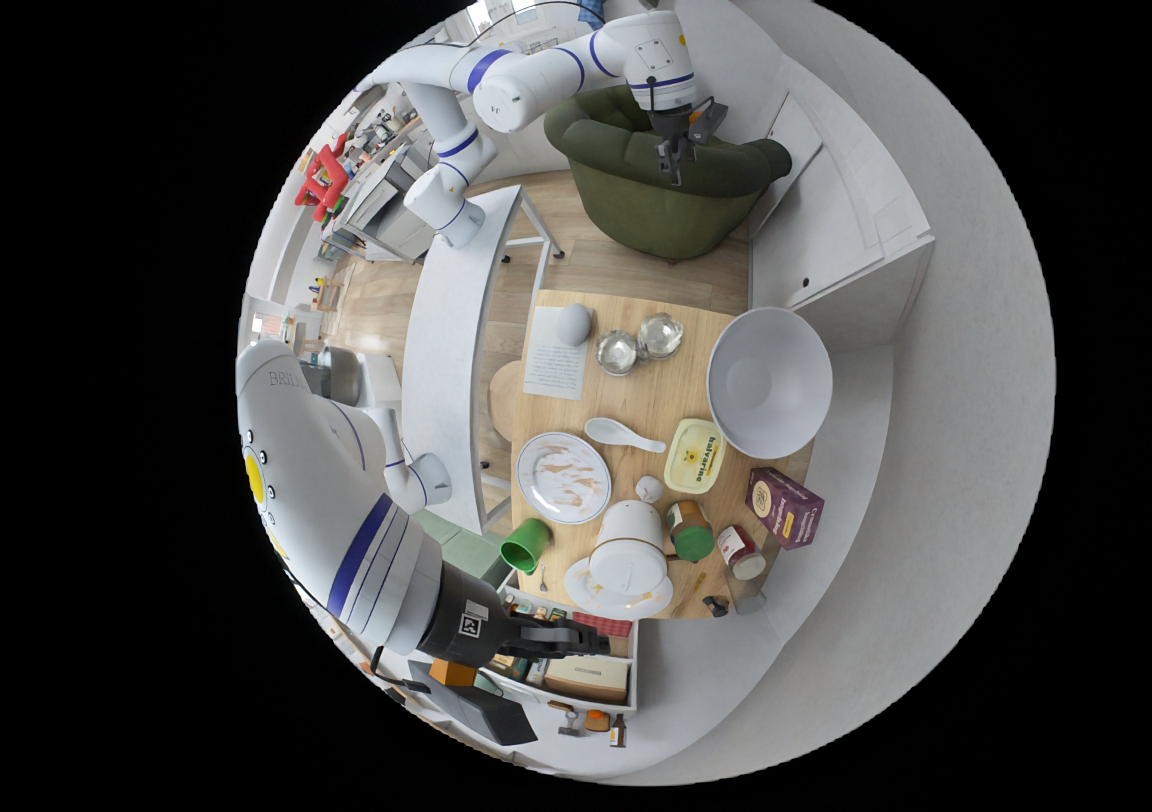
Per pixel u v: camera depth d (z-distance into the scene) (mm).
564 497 395
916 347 352
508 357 1158
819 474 1032
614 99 536
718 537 388
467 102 385
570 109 428
